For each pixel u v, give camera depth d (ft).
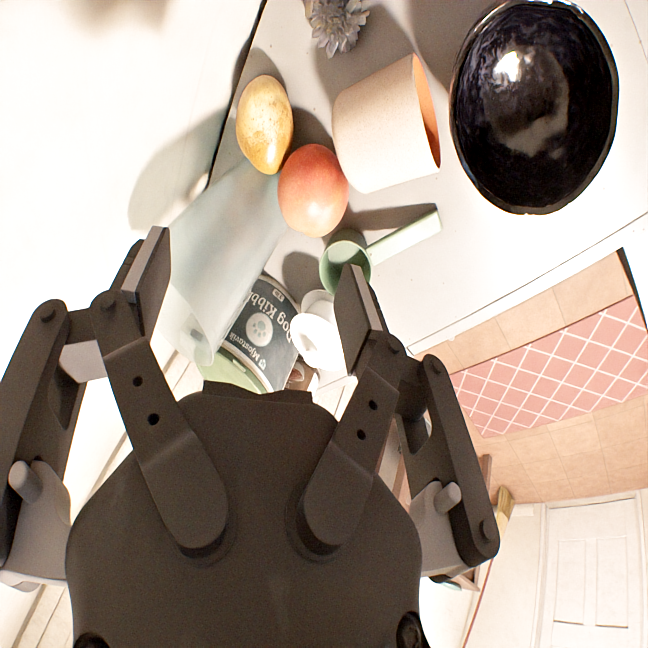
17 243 0.455
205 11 0.598
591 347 3.142
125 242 0.984
